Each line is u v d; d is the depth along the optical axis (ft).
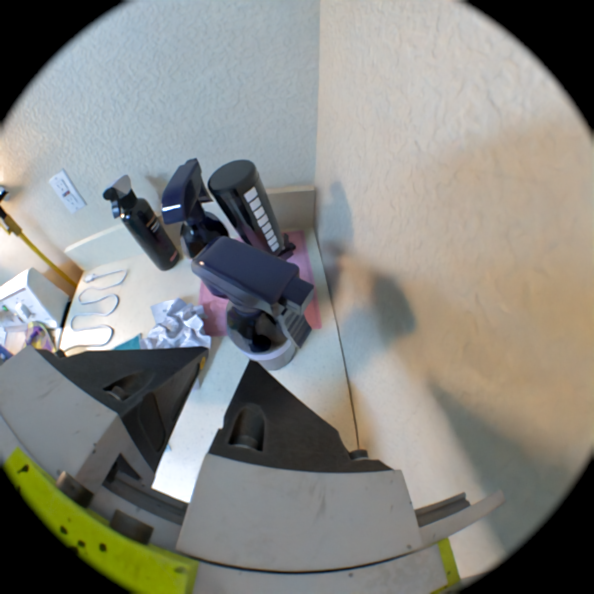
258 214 0.814
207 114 0.761
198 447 0.816
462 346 0.259
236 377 1.013
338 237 0.934
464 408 0.237
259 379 0.245
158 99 0.596
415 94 0.218
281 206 1.334
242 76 0.615
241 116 0.815
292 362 1.053
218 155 0.997
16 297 0.760
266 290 0.371
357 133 0.501
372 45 0.234
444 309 0.305
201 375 1.013
